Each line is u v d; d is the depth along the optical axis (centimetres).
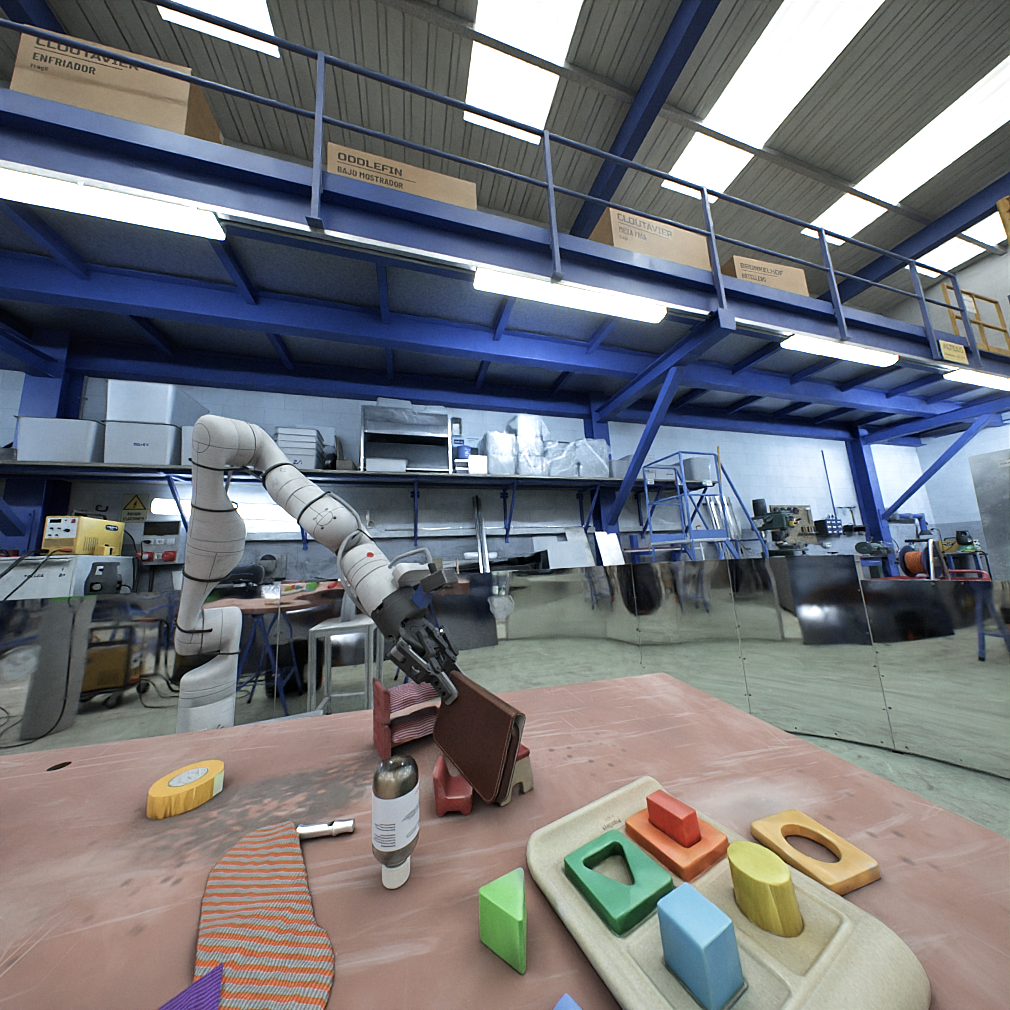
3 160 158.0
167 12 306.2
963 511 644.6
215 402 350.5
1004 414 599.5
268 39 203.6
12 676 123.2
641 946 20.1
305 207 203.8
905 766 156.3
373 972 20.6
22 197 164.3
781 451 584.9
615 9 317.8
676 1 314.9
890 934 19.8
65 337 303.8
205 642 65.9
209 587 64.4
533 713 54.2
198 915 24.6
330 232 198.0
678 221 524.5
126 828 33.5
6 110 161.9
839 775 36.2
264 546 342.1
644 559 469.2
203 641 65.6
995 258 607.3
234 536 64.3
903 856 26.5
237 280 248.8
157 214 175.4
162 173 183.9
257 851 29.5
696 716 50.7
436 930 22.8
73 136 172.1
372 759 43.5
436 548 390.6
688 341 312.2
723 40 340.4
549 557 367.0
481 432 430.3
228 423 59.2
